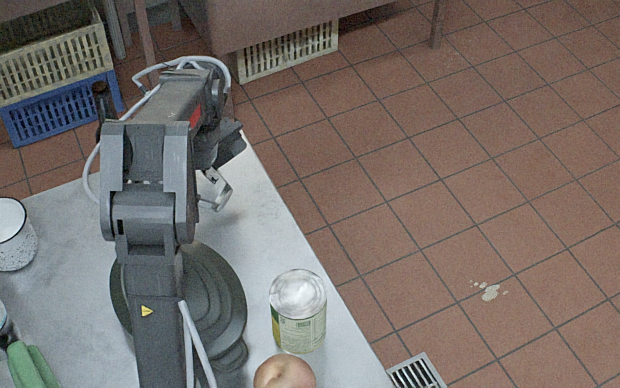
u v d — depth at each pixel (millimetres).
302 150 2418
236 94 2592
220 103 938
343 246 2171
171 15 2775
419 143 2434
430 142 2437
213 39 2220
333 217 2240
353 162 2382
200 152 1014
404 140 2443
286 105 2554
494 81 2629
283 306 948
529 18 2870
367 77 2643
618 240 2170
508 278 2091
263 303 1065
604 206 2256
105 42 2299
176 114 751
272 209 1176
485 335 1974
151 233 698
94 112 2520
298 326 950
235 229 1151
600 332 1969
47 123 2416
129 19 2770
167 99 806
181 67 991
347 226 2218
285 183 2328
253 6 2189
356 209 2259
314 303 951
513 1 2942
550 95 2582
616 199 2273
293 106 2550
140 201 697
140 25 2244
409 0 2942
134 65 2700
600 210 2246
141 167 720
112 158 695
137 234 700
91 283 1087
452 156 2396
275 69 2641
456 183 2322
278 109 2541
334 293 1075
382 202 2276
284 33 2322
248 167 1233
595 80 2635
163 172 694
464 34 2802
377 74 2654
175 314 741
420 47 2751
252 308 1059
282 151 2416
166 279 723
